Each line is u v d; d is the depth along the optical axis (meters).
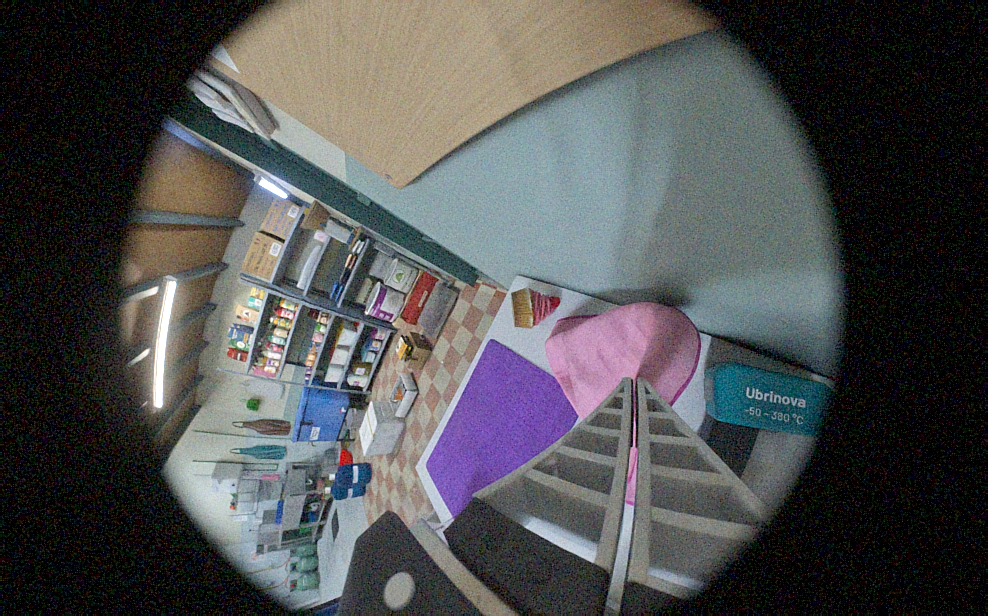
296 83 0.072
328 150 0.186
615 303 0.239
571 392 0.224
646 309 0.133
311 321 2.124
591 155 0.072
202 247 0.983
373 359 2.425
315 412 1.947
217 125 0.438
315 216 1.054
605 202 0.094
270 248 1.401
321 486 2.294
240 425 1.680
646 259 0.118
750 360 0.114
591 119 0.057
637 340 0.135
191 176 0.629
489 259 0.381
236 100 0.089
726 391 0.103
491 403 0.307
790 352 0.081
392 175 0.166
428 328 1.827
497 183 0.130
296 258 1.840
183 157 0.520
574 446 0.057
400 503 1.308
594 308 0.253
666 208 0.073
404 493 1.325
